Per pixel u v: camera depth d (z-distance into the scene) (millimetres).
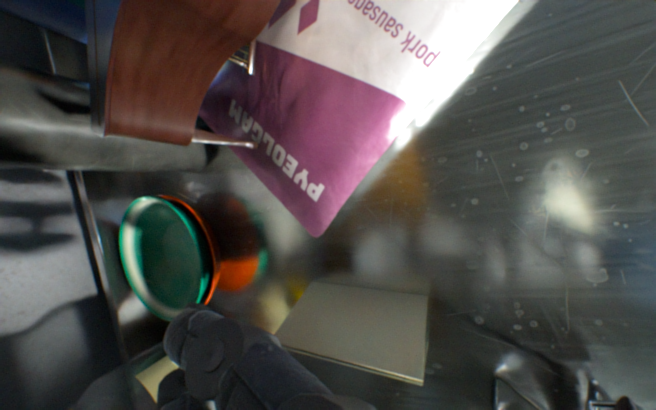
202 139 142
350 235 176
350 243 177
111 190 242
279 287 209
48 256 219
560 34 117
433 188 149
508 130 131
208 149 216
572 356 132
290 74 142
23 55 224
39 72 131
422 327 137
